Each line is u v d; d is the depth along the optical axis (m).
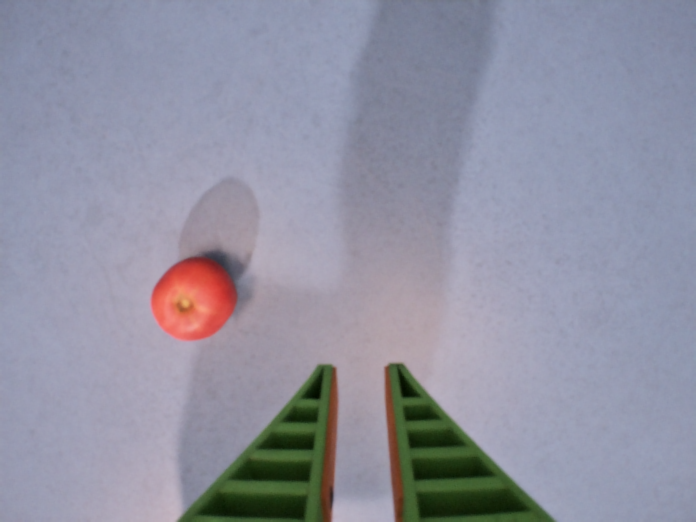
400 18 0.327
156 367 0.340
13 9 0.299
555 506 0.385
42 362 0.332
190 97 0.321
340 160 0.335
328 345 0.350
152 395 0.342
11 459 0.338
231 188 0.331
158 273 0.333
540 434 0.375
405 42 0.330
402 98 0.334
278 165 0.332
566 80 0.343
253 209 0.334
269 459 0.077
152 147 0.322
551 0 0.335
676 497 0.399
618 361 0.374
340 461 0.361
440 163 0.342
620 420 0.381
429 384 0.360
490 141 0.343
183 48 0.316
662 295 0.371
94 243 0.326
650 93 0.350
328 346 0.350
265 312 0.343
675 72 0.350
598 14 0.339
